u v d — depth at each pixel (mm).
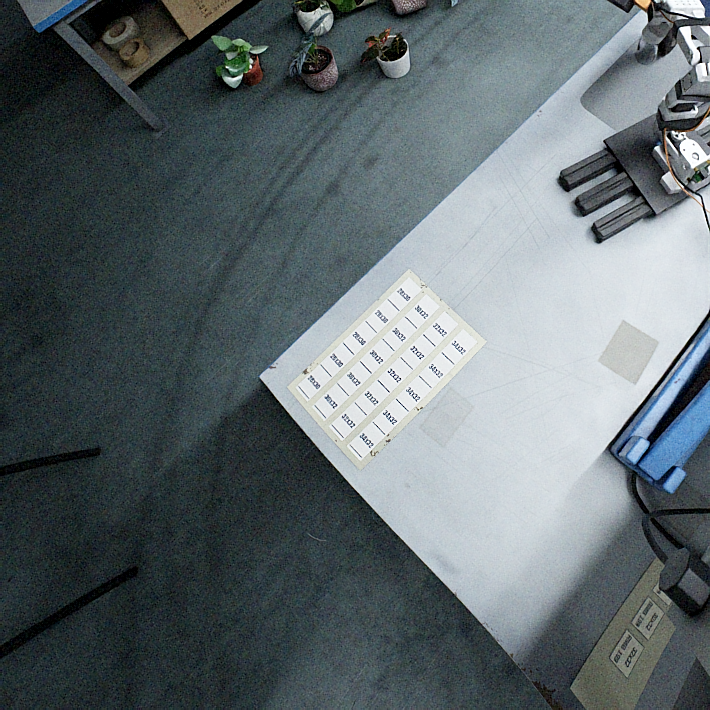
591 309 786
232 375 1443
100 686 1070
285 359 745
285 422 1378
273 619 1120
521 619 567
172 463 1301
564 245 839
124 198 1746
